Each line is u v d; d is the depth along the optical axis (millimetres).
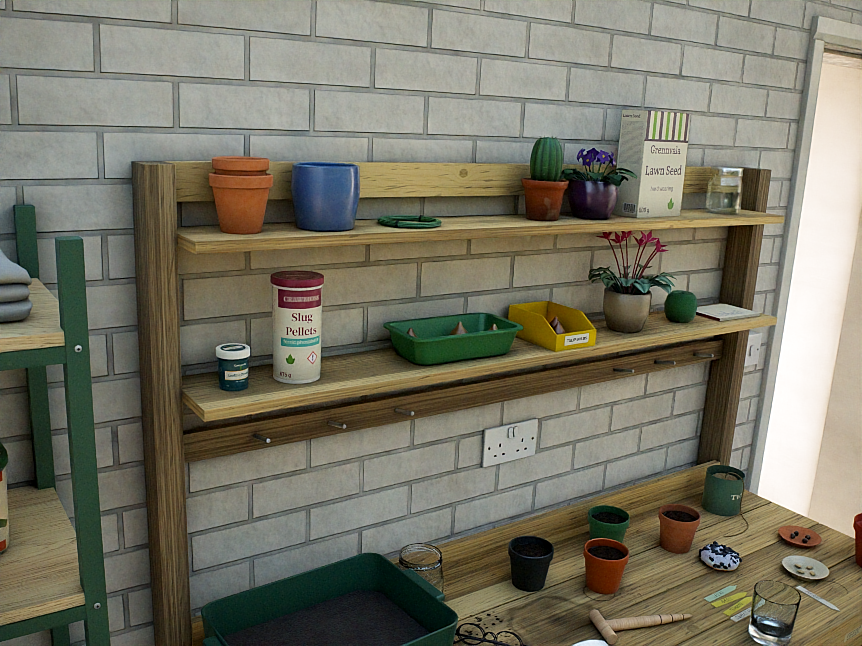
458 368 1423
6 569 991
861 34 2146
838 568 1744
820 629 1522
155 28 1175
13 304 897
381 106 1411
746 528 1906
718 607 1586
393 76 1411
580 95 1659
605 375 1845
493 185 1554
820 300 3239
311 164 1323
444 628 1256
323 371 1372
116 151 1185
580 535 1850
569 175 1592
